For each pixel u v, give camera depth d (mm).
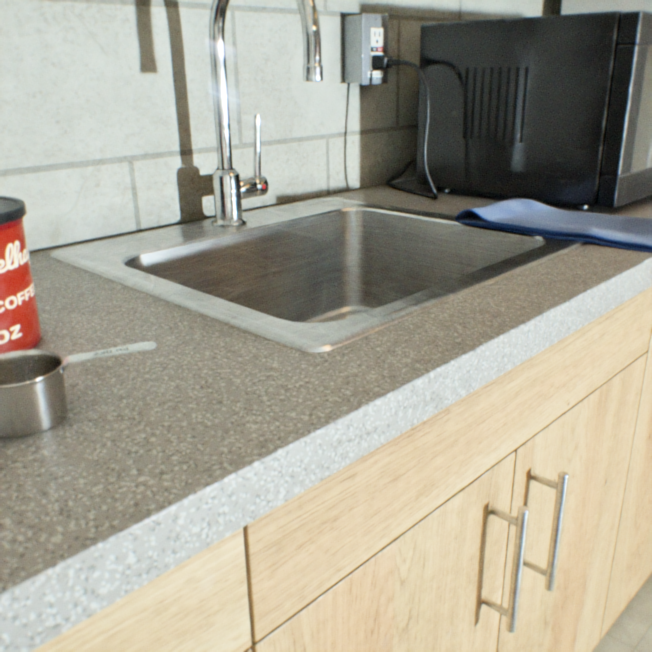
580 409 890
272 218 1074
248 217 1085
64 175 914
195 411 476
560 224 974
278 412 472
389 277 1140
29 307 578
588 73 1018
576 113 1047
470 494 720
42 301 711
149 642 439
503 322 630
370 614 631
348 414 468
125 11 919
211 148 1071
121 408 482
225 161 997
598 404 935
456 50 1161
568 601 1054
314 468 454
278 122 1155
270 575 512
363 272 1171
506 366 620
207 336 609
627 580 1284
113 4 905
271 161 1165
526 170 1131
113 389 511
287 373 532
